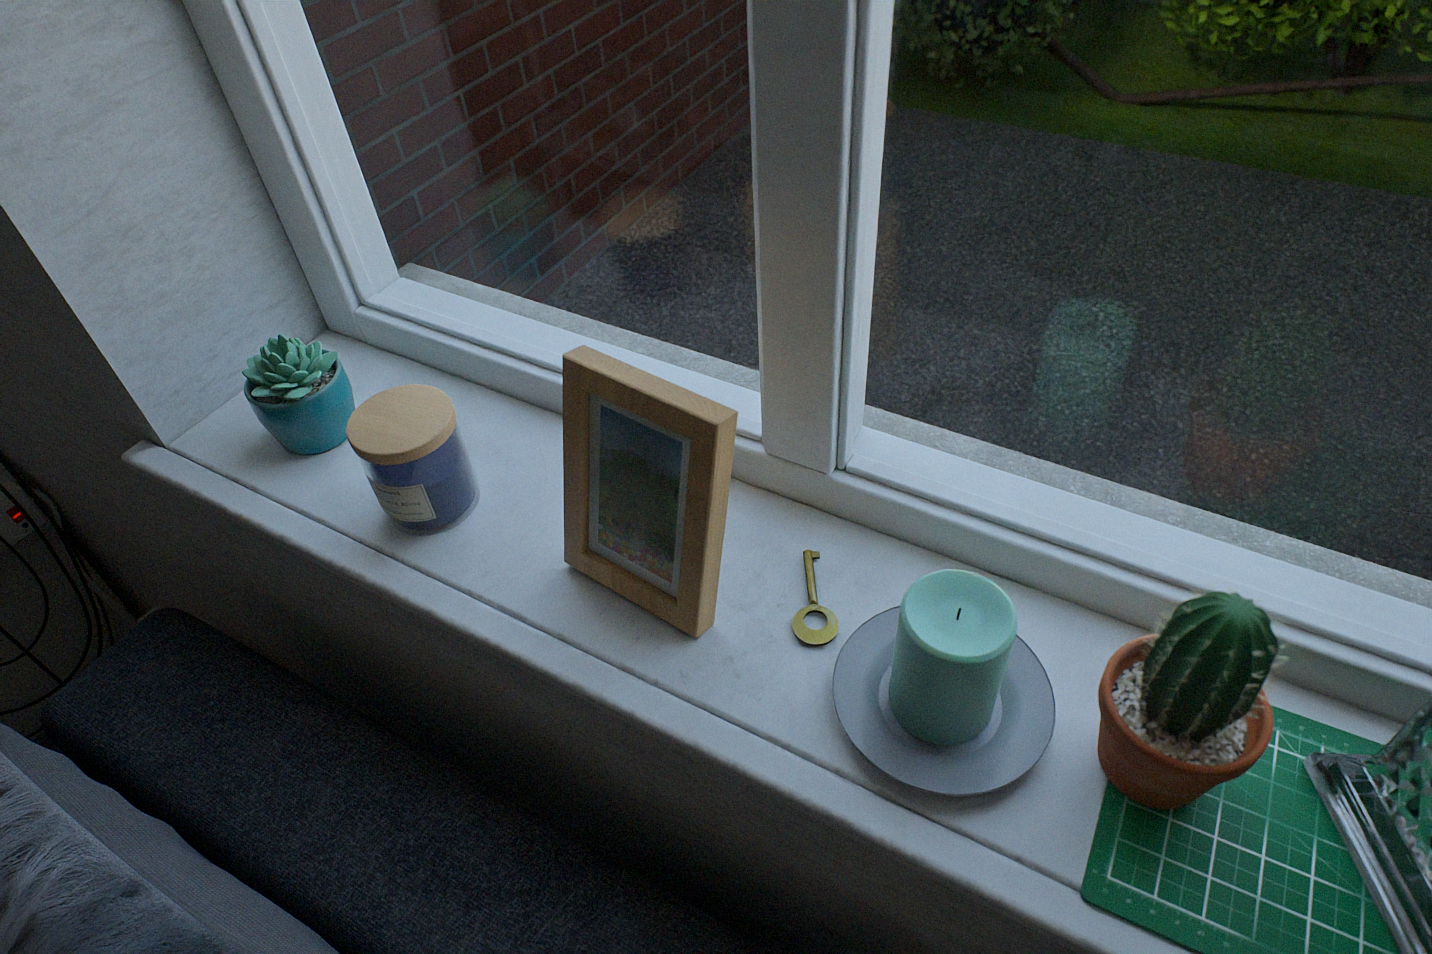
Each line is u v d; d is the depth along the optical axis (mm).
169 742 818
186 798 778
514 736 885
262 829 754
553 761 875
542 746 861
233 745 810
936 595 553
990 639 526
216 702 844
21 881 664
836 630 651
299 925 681
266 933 655
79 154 703
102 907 657
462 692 877
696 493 588
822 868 705
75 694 861
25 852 698
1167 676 488
